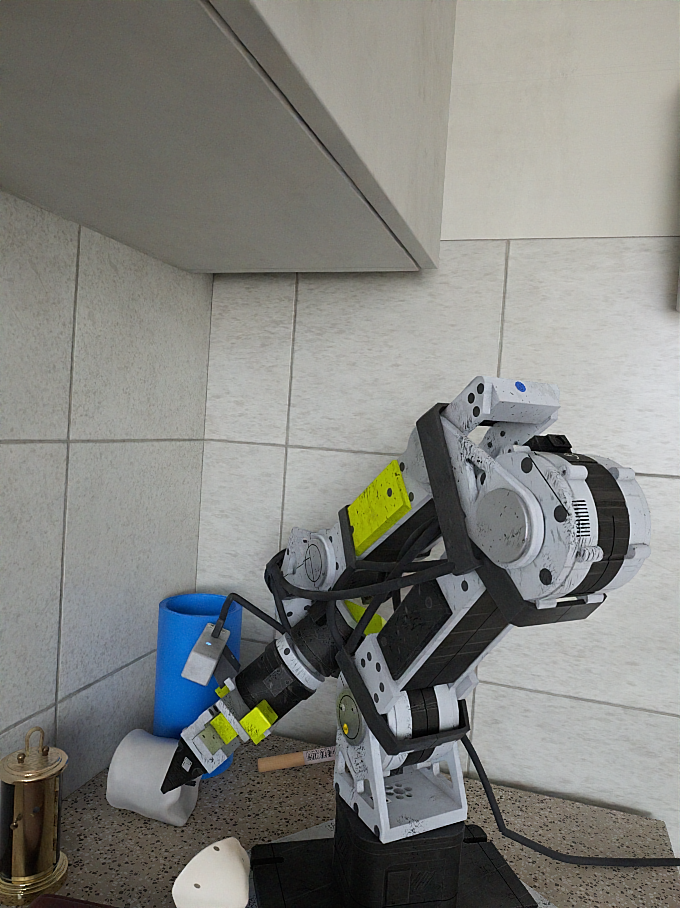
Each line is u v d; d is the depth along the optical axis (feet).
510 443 1.491
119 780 1.955
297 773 2.341
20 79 1.102
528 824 2.120
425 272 2.489
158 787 1.926
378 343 2.551
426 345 2.494
